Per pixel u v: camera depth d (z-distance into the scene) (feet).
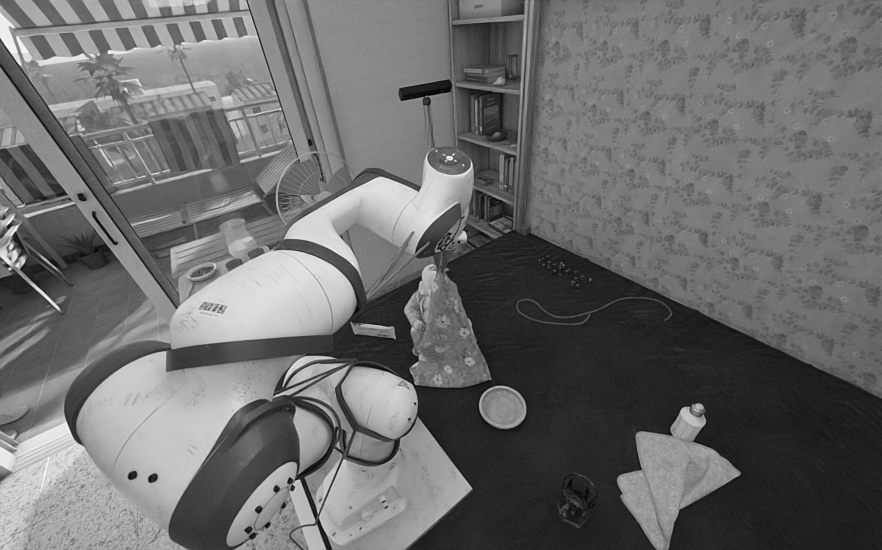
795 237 2.930
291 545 4.502
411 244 1.744
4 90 3.878
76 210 10.671
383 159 6.794
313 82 5.508
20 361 7.700
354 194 1.703
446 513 2.477
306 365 1.981
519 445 2.852
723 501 2.420
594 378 3.290
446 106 7.048
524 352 3.609
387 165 6.902
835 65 2.387
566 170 4.489
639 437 2.810
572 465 2.694
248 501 0.846
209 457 0.845
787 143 2.739
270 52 5.073
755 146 2.902
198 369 0.899
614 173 3.993
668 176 3.538
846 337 2.924
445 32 6.342
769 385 3.077
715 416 2.900
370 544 2.357
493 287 4.492
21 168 9.709
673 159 3.438
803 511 2.335
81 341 8.054
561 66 3.978
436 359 3.464
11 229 8.388
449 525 2.450
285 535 4.597
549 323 3.888
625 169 3.855
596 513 2.430
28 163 9.730
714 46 2.846
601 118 3.844
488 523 2.439
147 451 0.850
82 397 0.937
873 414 2.799
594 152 4.073
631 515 2.402
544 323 3.909
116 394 0.930
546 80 4.190
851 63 2.331
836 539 2.205
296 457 0.990
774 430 2.768
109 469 0.871
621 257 4.373
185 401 0.917
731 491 2.463
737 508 2.381
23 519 5.047
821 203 2.725
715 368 3.261
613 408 3.035
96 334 8.206
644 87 3.376
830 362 3.081
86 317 8.769
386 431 1.806
